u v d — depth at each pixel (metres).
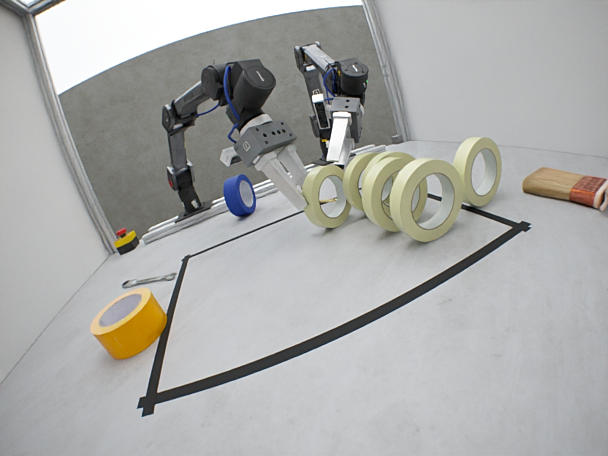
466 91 0.713
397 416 0.157
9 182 0.436
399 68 0.960
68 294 0.561
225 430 0.178
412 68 0.892
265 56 2.654
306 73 0.817
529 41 0.442
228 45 2.487
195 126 2.649
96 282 0.623
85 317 0.435
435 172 0.319
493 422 0.125
